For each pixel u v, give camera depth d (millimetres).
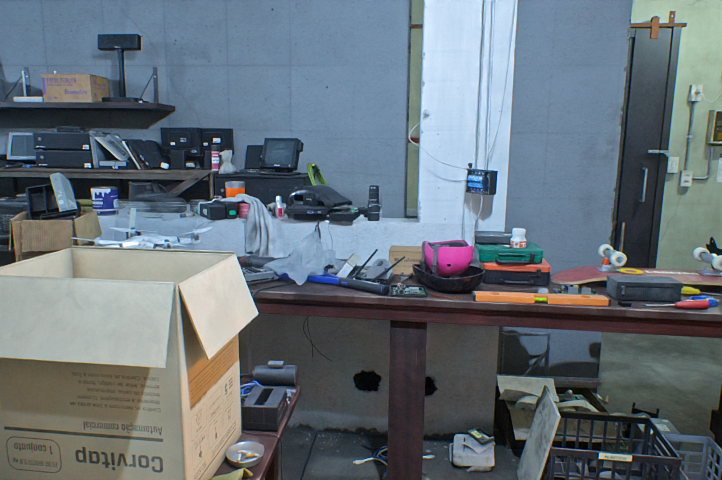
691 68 3978
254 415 1495
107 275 1451
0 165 2931
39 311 1099
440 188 2328
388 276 2068
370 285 1925
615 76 2722
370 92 2829
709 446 2175
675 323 1778
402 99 2822
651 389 3070
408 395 1980
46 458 1188
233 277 1334
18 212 2466
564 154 2806
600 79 2730
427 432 2528
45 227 1986
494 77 2233
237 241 2378
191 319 1095
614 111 2751
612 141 2777
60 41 2910
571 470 2168
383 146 2872
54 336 1086
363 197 2927
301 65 2833
